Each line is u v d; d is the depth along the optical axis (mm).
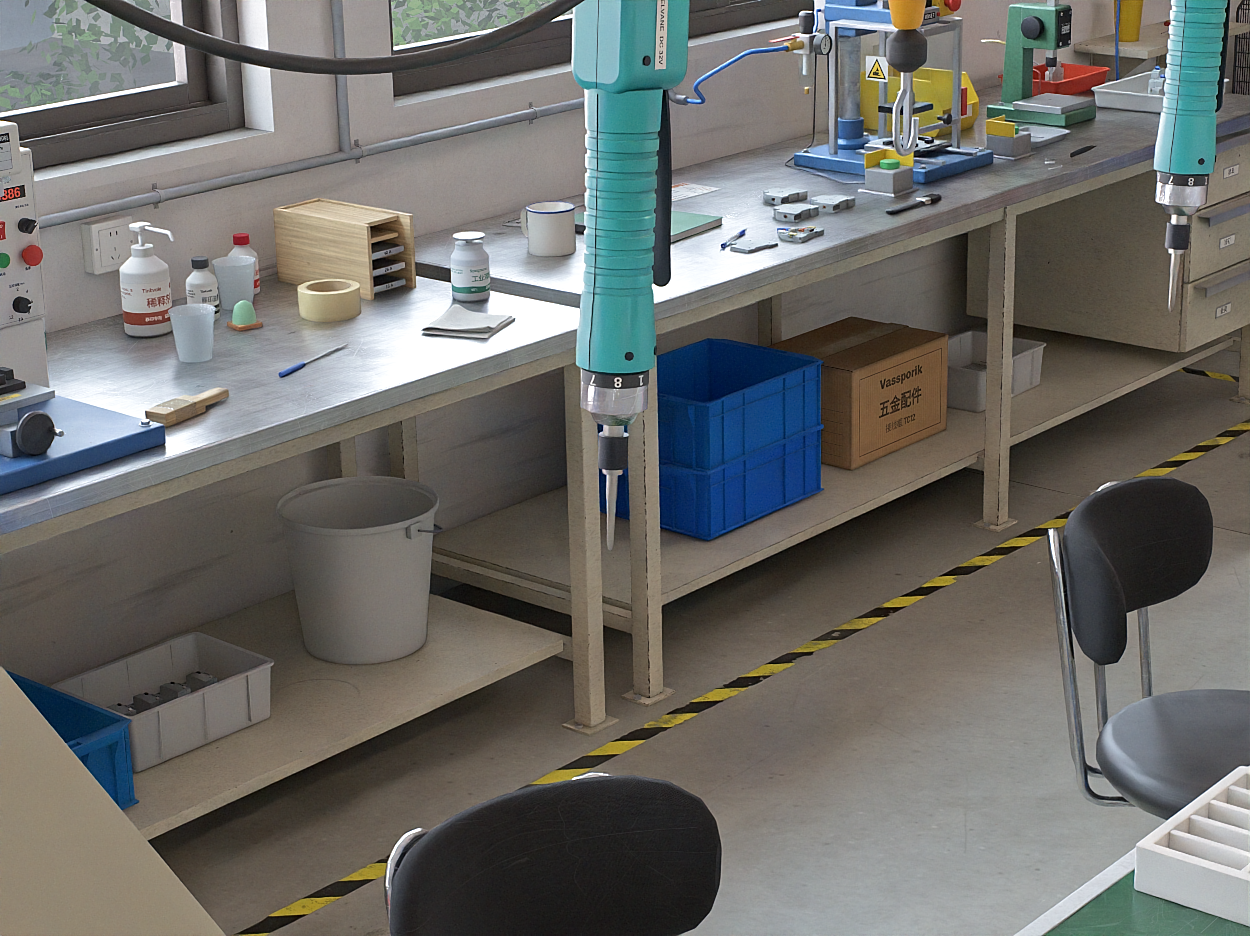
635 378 1097
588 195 1082
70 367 3923
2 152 3318
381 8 4600
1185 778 3005
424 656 4296
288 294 4341
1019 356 5652
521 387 5098
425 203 4784
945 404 5438
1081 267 5951
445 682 4185
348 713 4072
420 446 4902
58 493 3337
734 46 5422
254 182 4444
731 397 4769
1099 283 5930
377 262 4349
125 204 4193
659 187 1104
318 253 4346
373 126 4641
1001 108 5762
